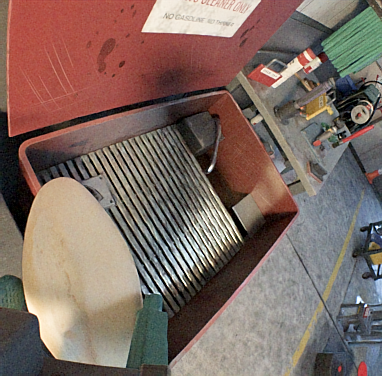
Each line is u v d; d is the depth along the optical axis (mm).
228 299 589
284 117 1028
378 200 4553
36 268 142
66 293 139
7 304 132
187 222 801
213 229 851
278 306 1890
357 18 953
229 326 1569
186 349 481
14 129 417
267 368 1605
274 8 591
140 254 673
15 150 681
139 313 130
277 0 561
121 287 150
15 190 949
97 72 439
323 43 1101
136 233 689
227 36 598
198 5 431
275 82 1111
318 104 1206
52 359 72
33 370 60
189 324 570
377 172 4423
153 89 628
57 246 146
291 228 2354
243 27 600
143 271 659
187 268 740
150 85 601
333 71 3197
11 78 319
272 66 1241
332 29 1275
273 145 2074
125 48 428
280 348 1743
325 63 2251
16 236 369
